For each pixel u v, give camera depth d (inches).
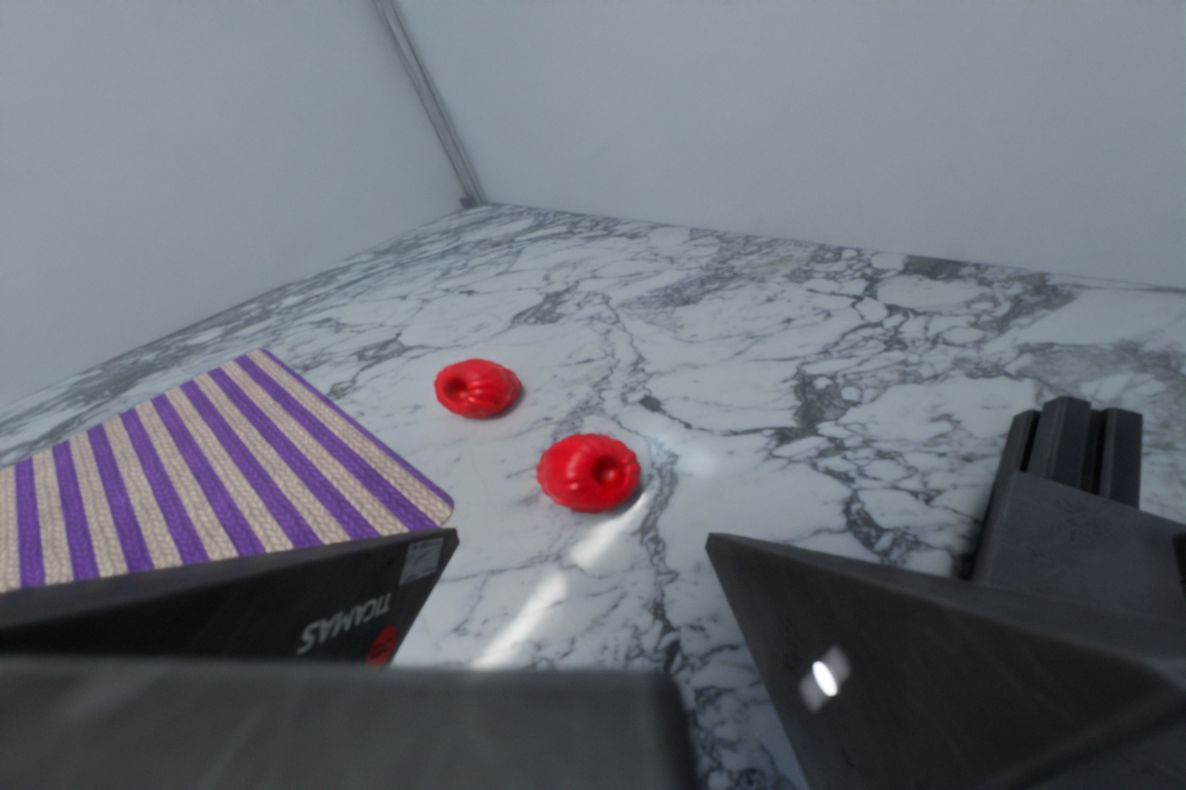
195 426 11.40
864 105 10.18
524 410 10.06
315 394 11.70
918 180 10.91
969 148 9.78
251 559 2.14
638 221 17.93
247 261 16.83
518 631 6.37
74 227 12.84
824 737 2.20
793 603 2.58
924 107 9.60
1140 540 4.99
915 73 9.19
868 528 6.76
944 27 8.38
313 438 10.31
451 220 21.79
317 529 8.24
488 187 22.01
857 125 10.61
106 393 13.61
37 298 13.12
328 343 13.93
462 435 9.73
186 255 15.26
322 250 18.77
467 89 16.89
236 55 13.30
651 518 7.45
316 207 17.57
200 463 10.23
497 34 14.03
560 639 6.20
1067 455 6.13
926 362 9.30
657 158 14.73
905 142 10.37
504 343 12.37
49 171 11.87
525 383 10.83
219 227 15.51
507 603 6.71
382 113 17.39
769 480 7.67
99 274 13.85
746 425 8.72
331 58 15.11
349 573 2.51
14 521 9.66
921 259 12.46
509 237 18.75
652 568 6.79
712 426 8.83
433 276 16.77
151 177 13.45
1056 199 9.71
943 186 10.72
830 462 7.77
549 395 10.34
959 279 11.43
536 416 9.84
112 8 11.11
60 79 11.14
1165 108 7.74
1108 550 4.96
